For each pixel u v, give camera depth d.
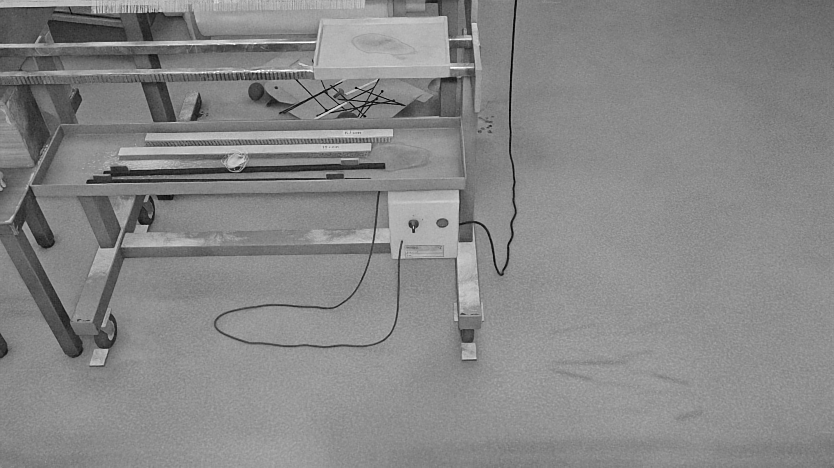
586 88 3.050
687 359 2.175
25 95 1.891
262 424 2.056
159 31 3.385
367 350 2.213
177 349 2.227
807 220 2.537
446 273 2.406
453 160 1.840
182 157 1.861
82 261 2.466
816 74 3.088
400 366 2.174
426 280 2.388
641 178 2.688
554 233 2.516
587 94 3.023
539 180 2.690
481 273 2.404
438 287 2.368
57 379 2.164
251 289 2.375
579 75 3.110
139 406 2.100
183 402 2.106
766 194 2.624
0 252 2.499
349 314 2.303
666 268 2.406
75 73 1.568
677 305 2.306
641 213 2.572
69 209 2.630
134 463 1.986
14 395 2.130
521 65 3.164
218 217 2.591
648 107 2.960
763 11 3.415
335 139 1.901
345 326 2.273
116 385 2.147
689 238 2.491
